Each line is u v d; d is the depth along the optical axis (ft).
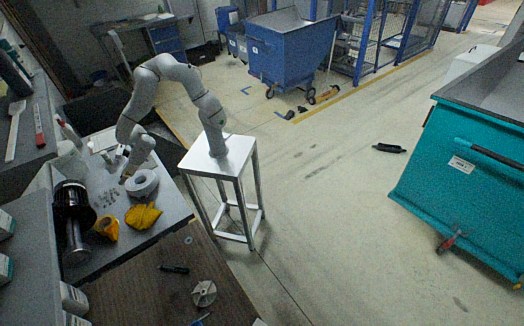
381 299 5.367
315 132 9.748
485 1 19.776
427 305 5.222
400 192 5.888
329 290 5.575
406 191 5.728
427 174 5.085
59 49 12.578
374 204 7.132
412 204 5.762
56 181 4.746
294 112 10.528
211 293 2.912
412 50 13.728
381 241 6.314
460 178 4.571
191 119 11.095
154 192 4.354
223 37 17.409
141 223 3.857
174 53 14.387
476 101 6.153
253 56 11.025
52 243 1.755
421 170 5.155
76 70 13.456
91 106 9.194
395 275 5.700
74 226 3.514
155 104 12.329
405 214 6.822
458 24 15.939
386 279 5.652
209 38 16.859
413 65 13.294
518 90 6.284
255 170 5.663
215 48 16.091
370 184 7.670
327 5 11.336
